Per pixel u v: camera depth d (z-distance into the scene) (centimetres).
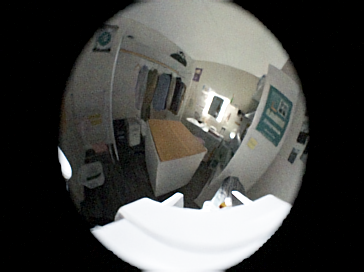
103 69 55.1
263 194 26.7
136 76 110.9
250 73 102.8
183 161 74.1
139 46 62.4
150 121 103.0
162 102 142.6
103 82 66.5
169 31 78.2
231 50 79.0
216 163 173.8
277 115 27.8
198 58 166.3
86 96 48.8
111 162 94.2
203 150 87.9
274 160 31.7
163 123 111.9
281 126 25.9
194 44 108.3
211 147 203.3
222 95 161.5
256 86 102.2
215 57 128.0
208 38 76.7
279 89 21.9
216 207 29.1
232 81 137.3
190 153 75.5
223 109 163.2
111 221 27.0
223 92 158.3
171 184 90.3
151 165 83.2
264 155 38.8
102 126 95.9
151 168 85.1
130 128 120.1
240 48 61.5
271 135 33.2
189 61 181.5
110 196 54.8
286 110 20.5
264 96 33.4
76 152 36.6
